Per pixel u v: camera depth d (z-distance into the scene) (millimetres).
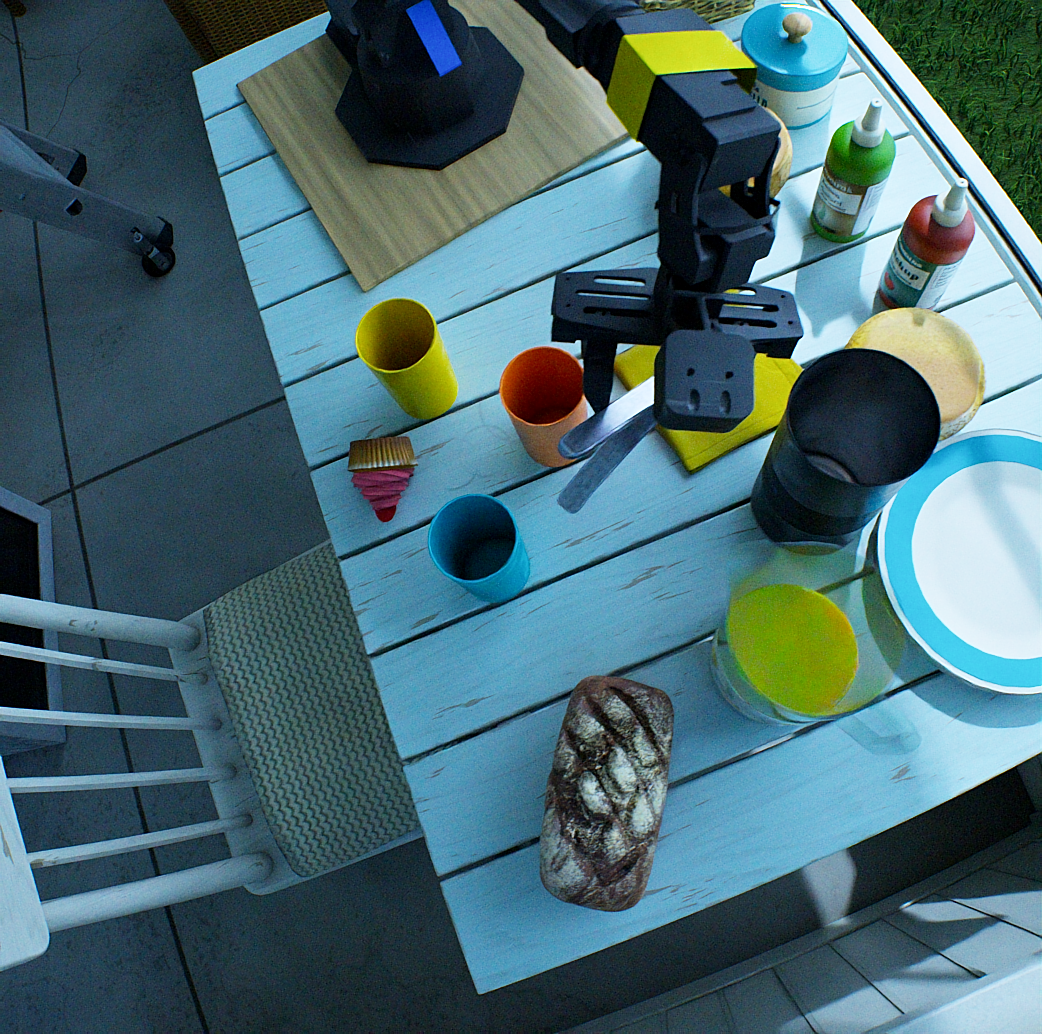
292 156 934
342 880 1404
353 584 779
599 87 904
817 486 572
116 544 1656
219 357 1755
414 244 874
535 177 878
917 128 950
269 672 1002
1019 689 641
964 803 1304
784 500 640
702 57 422
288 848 936
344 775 938
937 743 668
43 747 1548
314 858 942
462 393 824
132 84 2063
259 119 959
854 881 1295
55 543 1677
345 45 965
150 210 1909
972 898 1075
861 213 765
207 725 1023
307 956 1373
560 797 608
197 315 1796
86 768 1524
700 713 702
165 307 1815
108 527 1670
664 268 478
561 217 870
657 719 622
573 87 908
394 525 791
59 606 866
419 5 799
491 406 815
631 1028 1176
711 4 890
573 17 449
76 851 717
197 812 1472
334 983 1354
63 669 1591
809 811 667
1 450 1768
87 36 2165
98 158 1994
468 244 876
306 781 943
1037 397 743
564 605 746
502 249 868
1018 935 863
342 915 1387
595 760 610
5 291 1908
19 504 1581
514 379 720
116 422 1743
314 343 865
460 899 684
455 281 864
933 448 541
